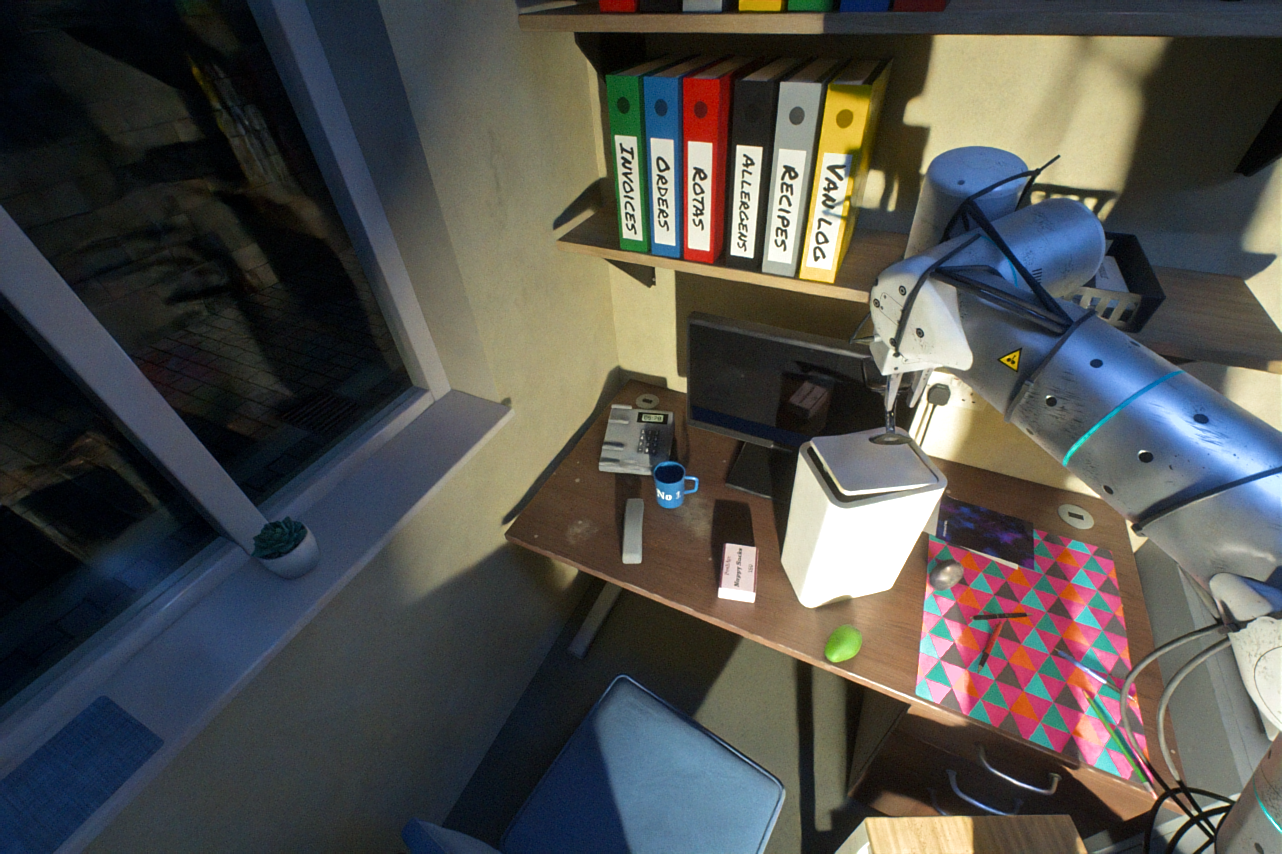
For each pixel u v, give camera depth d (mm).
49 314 639
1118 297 810
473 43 918
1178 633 1148
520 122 1070
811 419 1258
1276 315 974
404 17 794
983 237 506
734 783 1140
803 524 1051
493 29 949
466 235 1015
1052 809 1071
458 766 1489
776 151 893
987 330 457
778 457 1439
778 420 1303
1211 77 829
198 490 837
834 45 1004
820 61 981
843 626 1060
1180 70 838
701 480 1432
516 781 1559
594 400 1679
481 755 1594
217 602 876
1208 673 1037
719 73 925
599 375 1666
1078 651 1055
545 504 1389
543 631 1767
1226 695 1005
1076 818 1054
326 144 891
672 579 1210
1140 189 946
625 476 1453
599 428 1604
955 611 1127
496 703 1597
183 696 764
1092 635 1078
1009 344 444
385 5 763
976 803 1104
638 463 1454
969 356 474
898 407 1139
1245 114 838
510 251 1141
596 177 1369
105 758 705
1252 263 944
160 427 770
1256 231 916
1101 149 935
